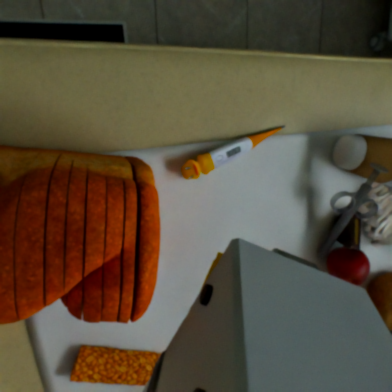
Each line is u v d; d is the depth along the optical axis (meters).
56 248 0.166
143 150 0.311
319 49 1.130
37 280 0.167
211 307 0.075
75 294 0.196
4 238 0.157
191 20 0.943
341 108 0.388
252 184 0.367
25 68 0.258
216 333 0.064
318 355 0.057
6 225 0.158
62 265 0.170
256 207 0.378
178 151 0.324
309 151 0.385
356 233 0.406
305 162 0.387
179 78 0.307
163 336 0.378
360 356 0.061
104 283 0.193
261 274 0.072
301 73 0.355
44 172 0.183
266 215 0.387
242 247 0.079
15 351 0.318
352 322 0.070
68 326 0.330
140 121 0.304
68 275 0.173
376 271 0.497
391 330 0.520
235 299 0.062
